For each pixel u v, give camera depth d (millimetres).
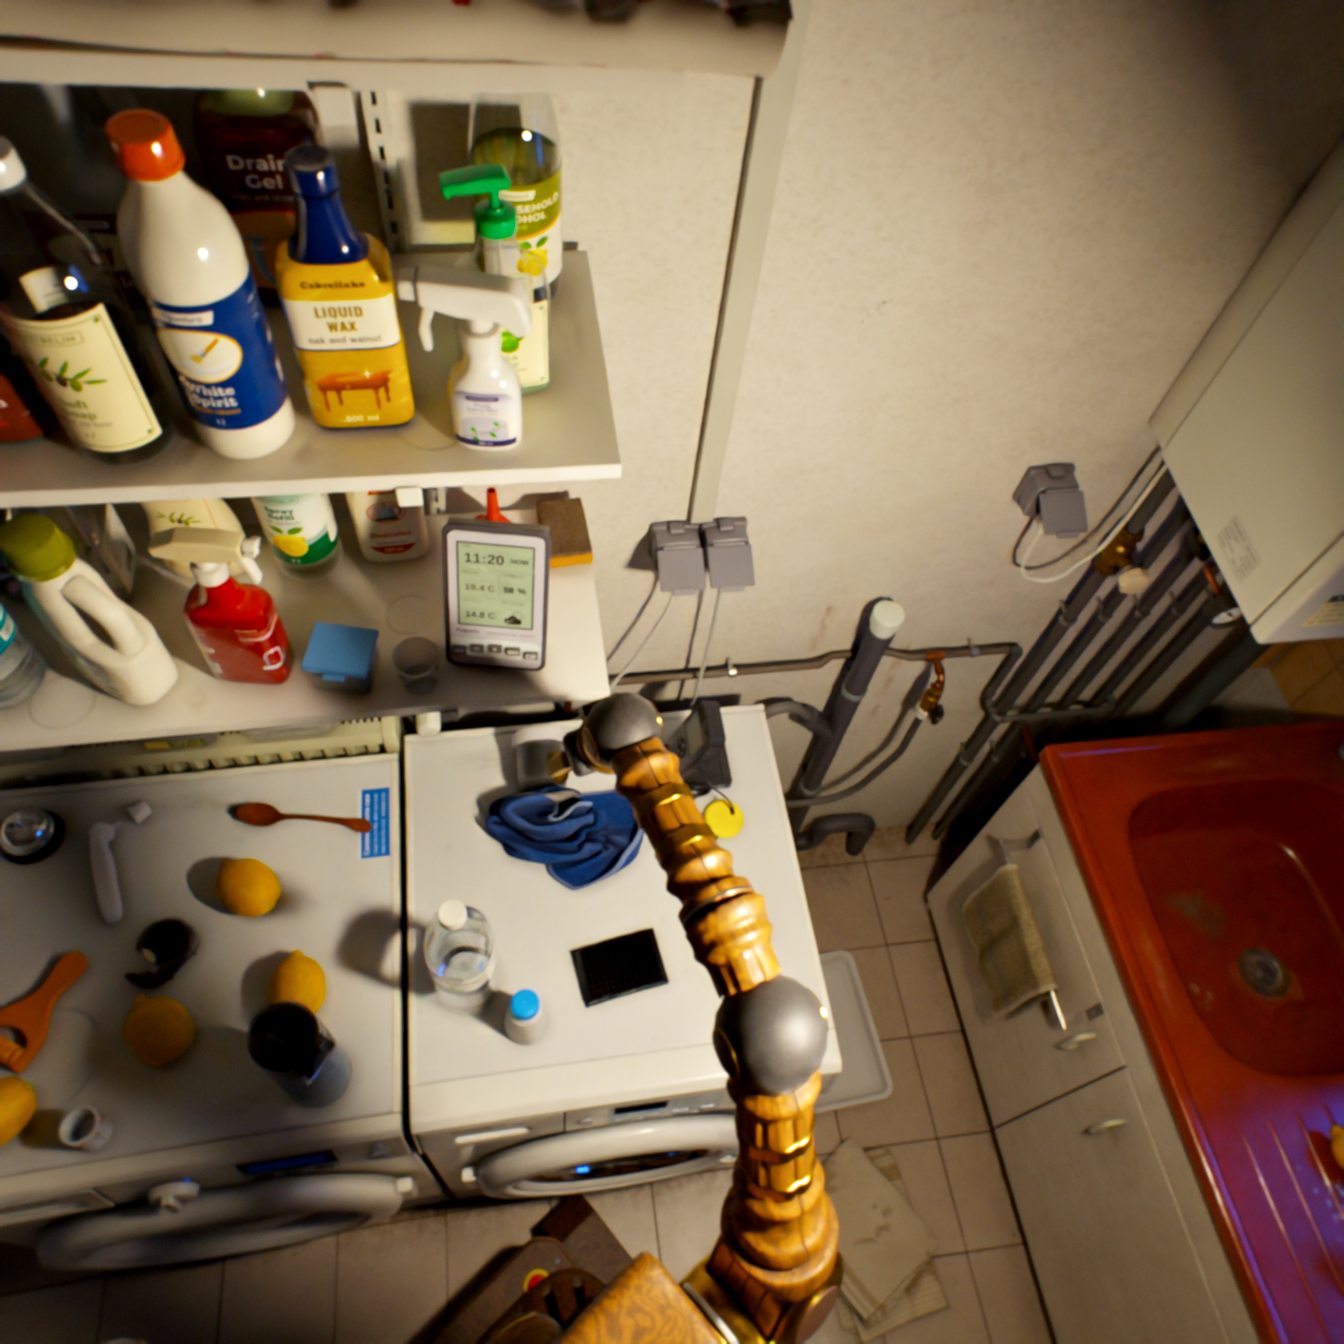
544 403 979
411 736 1750
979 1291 2165
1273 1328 1434
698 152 1039
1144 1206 1718
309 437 934
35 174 856
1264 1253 1483
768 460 1431
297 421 943
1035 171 1114
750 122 1021
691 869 914
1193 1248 1606
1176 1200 1637
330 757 1743
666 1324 961
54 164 853
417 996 1540
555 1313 1864
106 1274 2068
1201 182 1159
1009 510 1607
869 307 1233
